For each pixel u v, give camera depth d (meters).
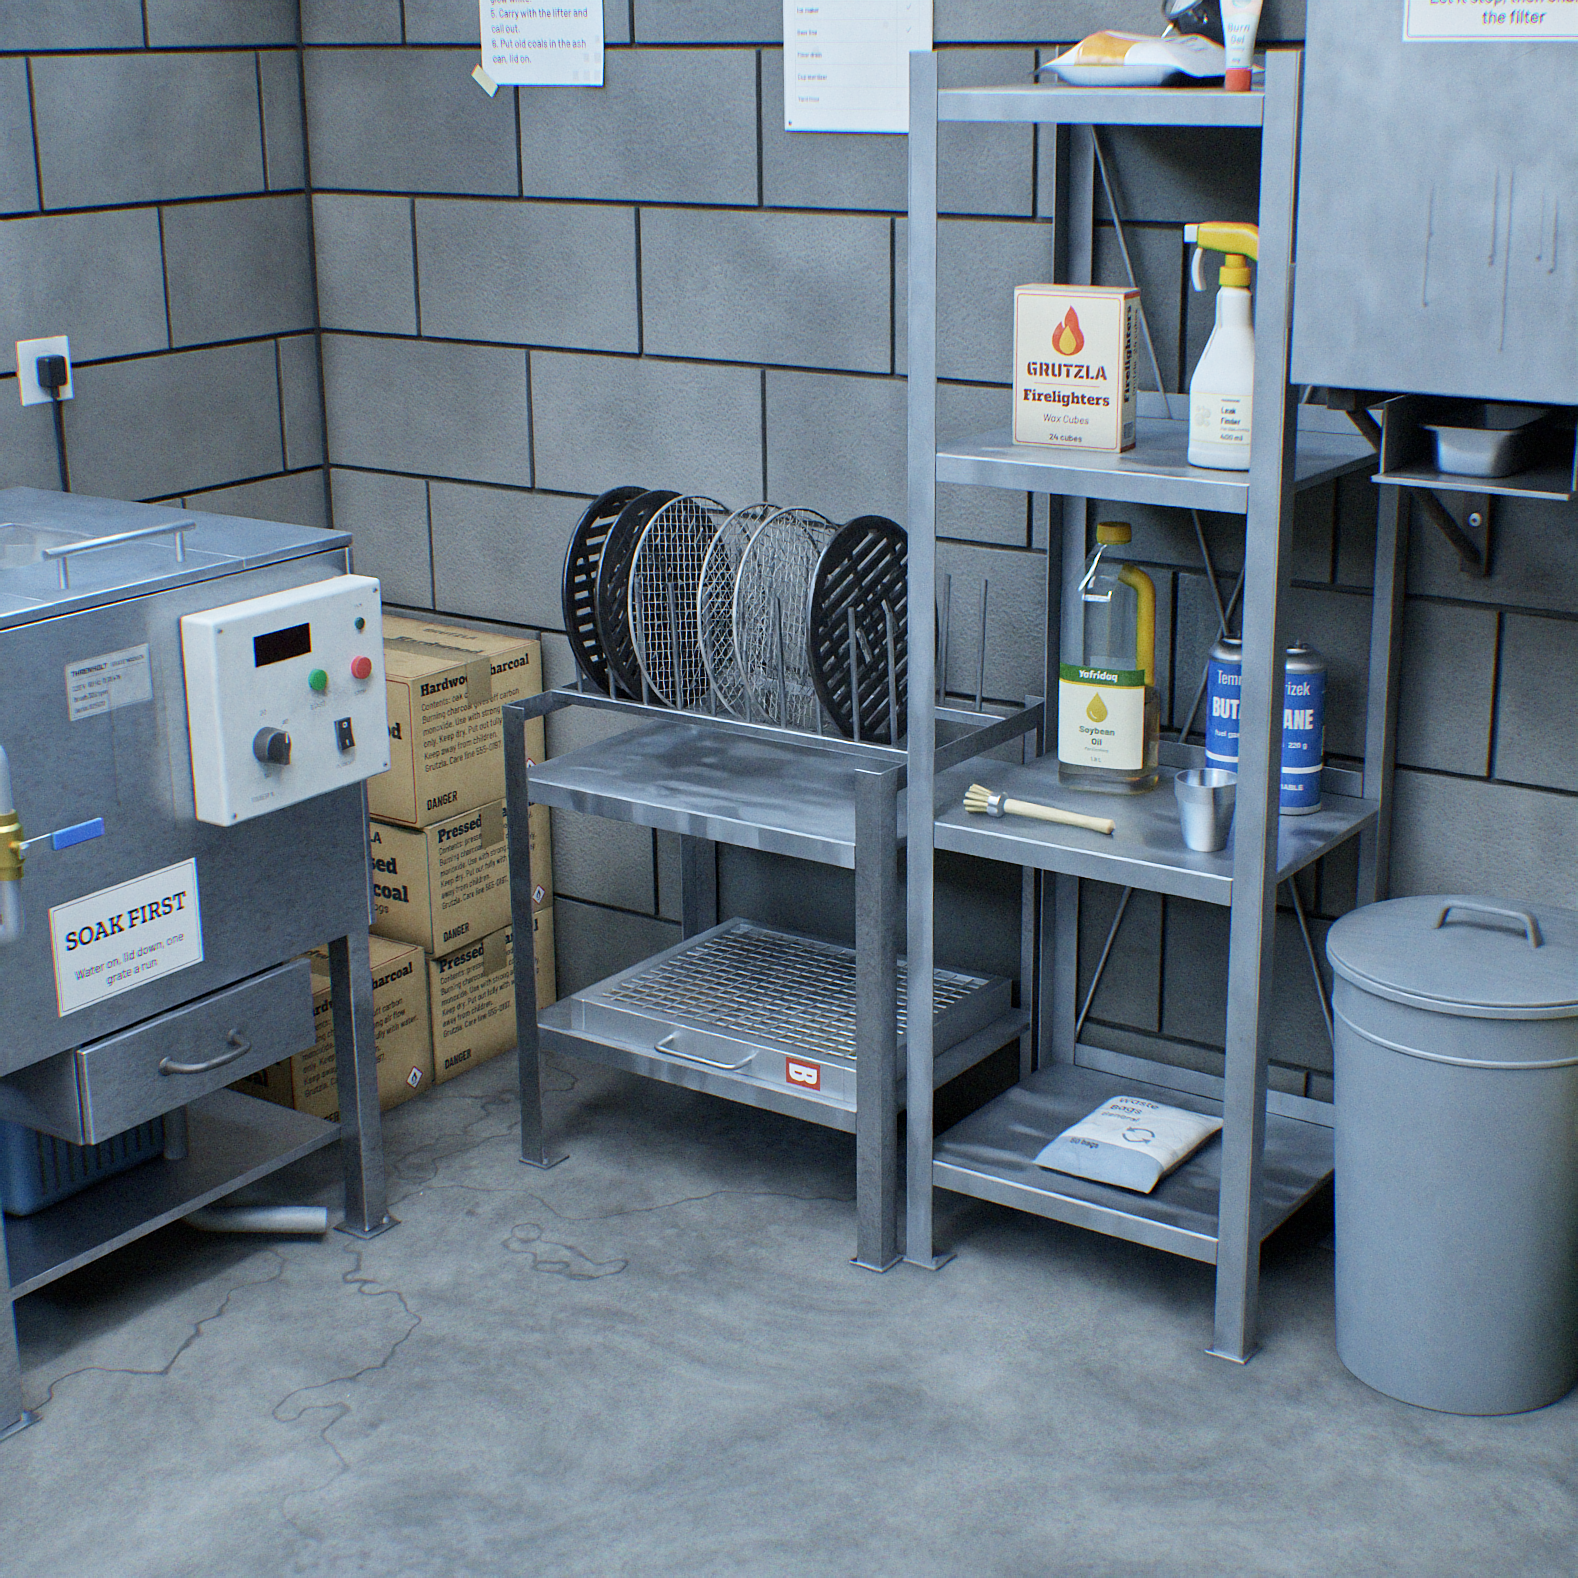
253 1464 2.672
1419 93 2.293
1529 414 2.591
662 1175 3.324
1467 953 2.669
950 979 3.317
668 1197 3.262
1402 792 2.963
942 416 3.193
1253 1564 2.480
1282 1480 2.621
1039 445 2.821
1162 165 2.943
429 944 3.556
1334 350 2.398
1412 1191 2.679
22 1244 2.862
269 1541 2.536
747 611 3.042
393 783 3.507
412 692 3.444
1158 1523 2.549
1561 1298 2.710
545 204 3.469
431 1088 3.601
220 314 3.610
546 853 3.733
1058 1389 2.798
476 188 3.530
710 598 3.318
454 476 3.685
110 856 2.717
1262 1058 2.758
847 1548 2.514
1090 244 3.004
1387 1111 2.674
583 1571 2.482
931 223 2.719
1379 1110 2.683
